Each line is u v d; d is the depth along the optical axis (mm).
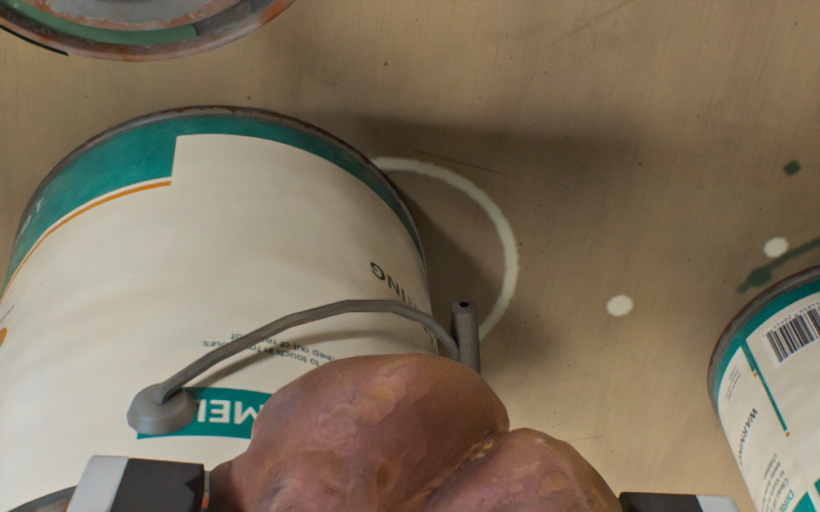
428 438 163
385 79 458
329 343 367
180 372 327
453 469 163
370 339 382
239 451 318
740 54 463
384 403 164
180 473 163
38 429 334
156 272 377
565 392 550
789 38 461
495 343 532
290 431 167
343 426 163
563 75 463
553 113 471
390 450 161
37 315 383
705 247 512
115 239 397
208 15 307
